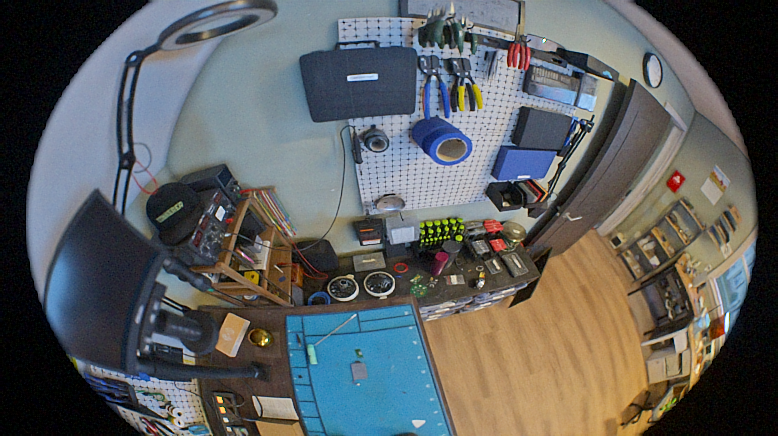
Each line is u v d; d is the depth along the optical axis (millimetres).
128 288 122
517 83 460
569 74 404
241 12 84
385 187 799
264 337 417
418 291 1000
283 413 284
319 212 854
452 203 917
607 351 1019
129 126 123
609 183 887
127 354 68
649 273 1271
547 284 1698
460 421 841
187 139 440
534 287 1273
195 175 493
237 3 61
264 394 323
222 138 485
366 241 985
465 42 347
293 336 471
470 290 994
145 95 159
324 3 217
